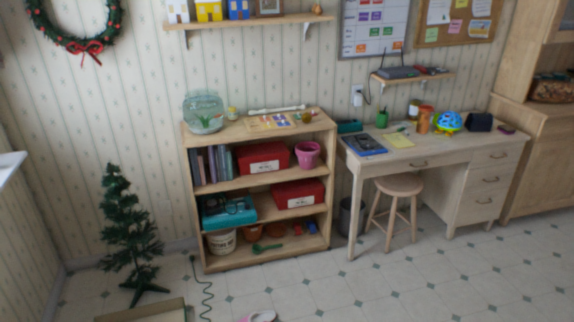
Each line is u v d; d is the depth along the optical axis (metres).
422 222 2.650
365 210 2.717
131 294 2.130
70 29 1.676
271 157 2.039
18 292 1.712
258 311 2.014
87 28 1.691
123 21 1.715
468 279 2.186
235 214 2.082
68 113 1.848
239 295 2.111
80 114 1.866
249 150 2.071
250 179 2.020
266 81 2.038
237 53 1.923
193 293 2.129
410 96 2.334
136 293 2.076
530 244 2.435
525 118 2.265
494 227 2.589
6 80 1.707
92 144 1.955
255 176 2.047
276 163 2.072
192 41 1.837
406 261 2.320
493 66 2.389
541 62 2.464
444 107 2.447
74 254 2.253
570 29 2.186
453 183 2.319
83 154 1.969
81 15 1.660
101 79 1.812
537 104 2.263
